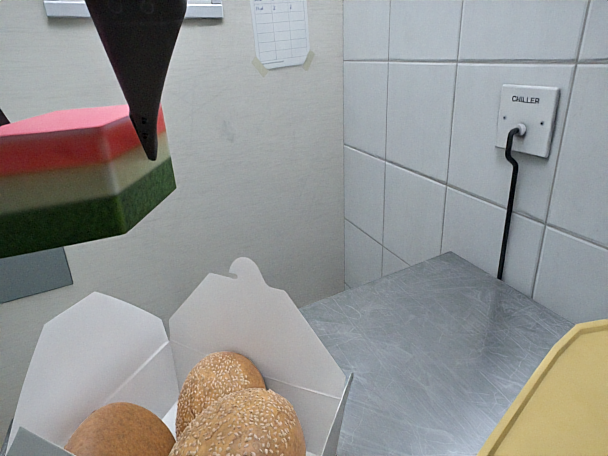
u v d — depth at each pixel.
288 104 0.935
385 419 0.388
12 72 0.667
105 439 0.287
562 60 0.486
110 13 0.135
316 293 1.148
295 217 1.036
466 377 0.432
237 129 0.890
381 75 0.837
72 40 0.694
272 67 0.888
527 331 0.497
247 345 0.363
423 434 0.371
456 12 0.623
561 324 0.507
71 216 0.187
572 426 0.228
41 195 0.179
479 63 0.599
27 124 0.183
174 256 0.901
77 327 0.321
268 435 0.217
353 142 0.995
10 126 0.180
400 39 0.760
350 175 1.039
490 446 0.215
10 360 0.792
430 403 0.403
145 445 0.310
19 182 0.174
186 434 0.234
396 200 0.864
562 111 0.496
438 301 0.563
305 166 1.007
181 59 0.791
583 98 0.471
